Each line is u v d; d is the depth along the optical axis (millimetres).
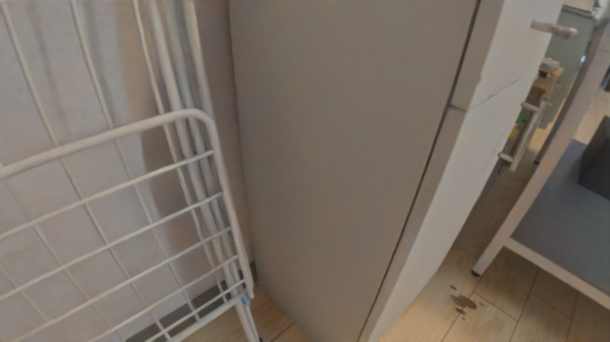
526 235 774
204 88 346
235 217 460
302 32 322
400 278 385
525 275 928
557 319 782
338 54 298
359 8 257
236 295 546
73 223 401
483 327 772
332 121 346
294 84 370
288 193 496
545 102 438
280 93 399
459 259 982
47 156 229
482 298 853
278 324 762
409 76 250
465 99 224
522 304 833
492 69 224
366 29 262
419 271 507
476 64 206
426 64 234
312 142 391
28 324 399
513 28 218
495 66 227
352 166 352
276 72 387
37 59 279
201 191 420
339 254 454
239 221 689
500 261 979
